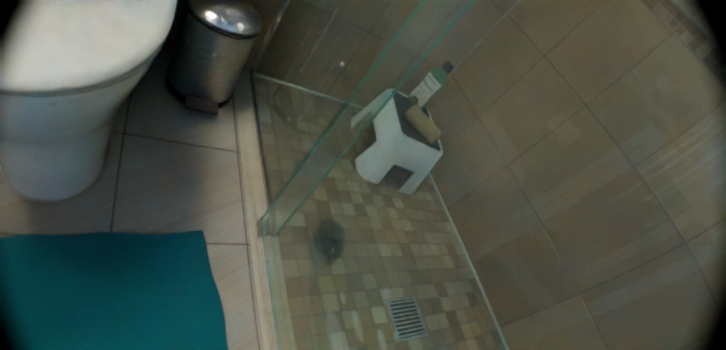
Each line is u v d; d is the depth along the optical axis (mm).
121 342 568
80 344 526
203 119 991
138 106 884
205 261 747
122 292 618
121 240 666
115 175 744
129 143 810
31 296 516
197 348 640
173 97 972
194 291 699
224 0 837
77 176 615
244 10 868
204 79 928
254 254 835
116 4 418
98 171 697
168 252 713
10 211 567
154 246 700
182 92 960
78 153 555
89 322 555
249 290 778
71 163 566
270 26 1087
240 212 884
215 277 750
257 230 869
